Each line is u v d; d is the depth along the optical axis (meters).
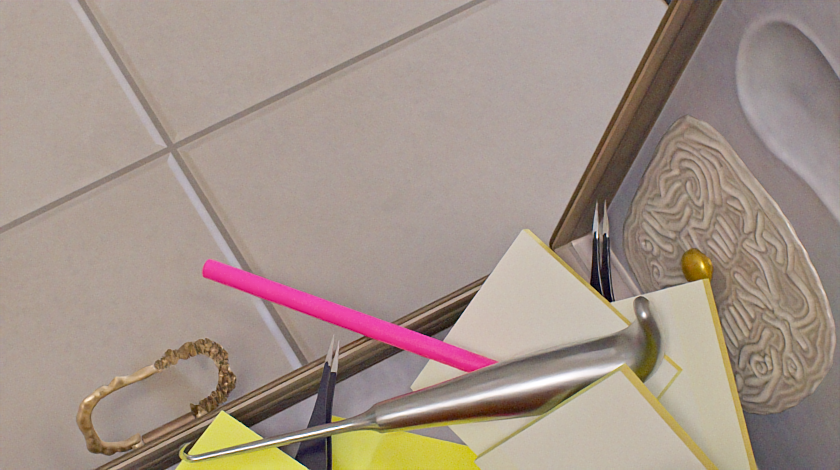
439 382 0.618
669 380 0.568
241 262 0.656
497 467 0.583
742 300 0.560
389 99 0.693
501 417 0.566
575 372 0.559
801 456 0.564
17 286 0.648
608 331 0.580
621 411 0.544
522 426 0.599
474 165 0.681
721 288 0.569
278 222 0.665
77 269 0.652
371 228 0.666
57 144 0.677
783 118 0.515
